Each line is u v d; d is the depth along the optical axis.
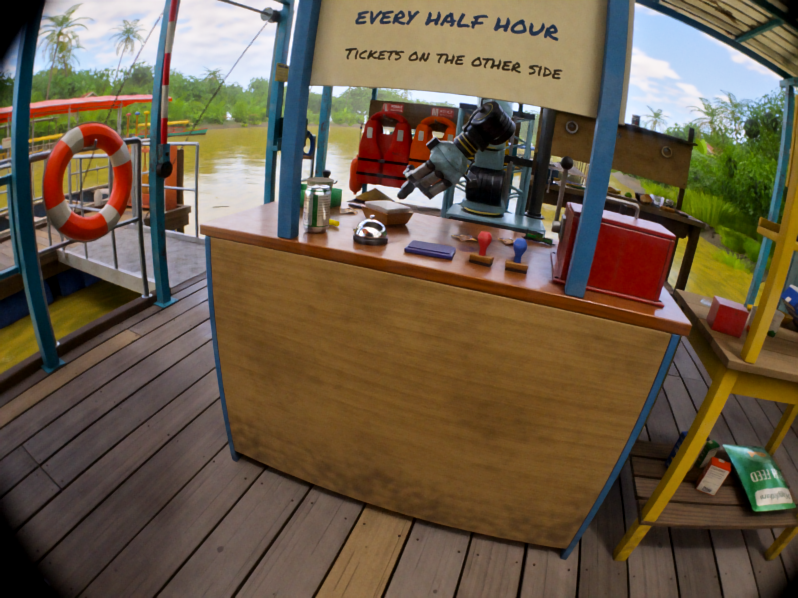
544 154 1.523
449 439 1.023
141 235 2.130
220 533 1.031
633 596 0.915
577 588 0.981
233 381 1.177
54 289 3.170
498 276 0.886
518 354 0.896
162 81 1.831
